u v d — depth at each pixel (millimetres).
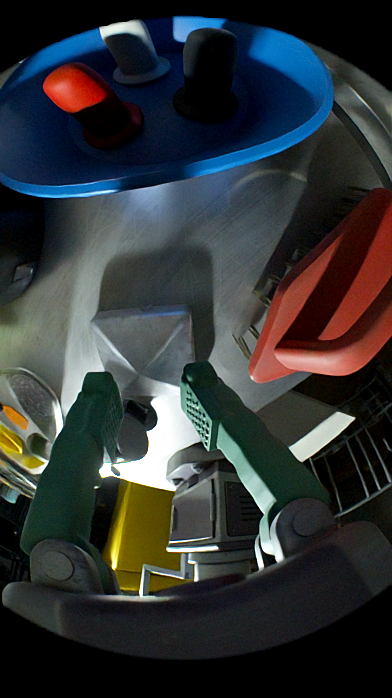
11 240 88
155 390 160
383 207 60
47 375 187
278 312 101
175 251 126
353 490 1435
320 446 395
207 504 256
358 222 70
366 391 1374
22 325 158
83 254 127
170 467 376
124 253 128
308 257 90
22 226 92
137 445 170
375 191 59
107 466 284
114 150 87
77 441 65
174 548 245
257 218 112
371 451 1358
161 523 854
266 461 57
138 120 72
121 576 468
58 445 61
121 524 791
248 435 71
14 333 163
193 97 55
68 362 176
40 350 171
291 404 311
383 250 73
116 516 1033
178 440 226
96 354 169
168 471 375
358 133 62
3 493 595
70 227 117
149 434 222
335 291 91
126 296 143
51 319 154
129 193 107
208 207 111
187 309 137
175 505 342
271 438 67
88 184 53
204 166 51
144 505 915
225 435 77
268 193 102
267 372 119
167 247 125
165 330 134
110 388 96
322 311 97
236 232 118
